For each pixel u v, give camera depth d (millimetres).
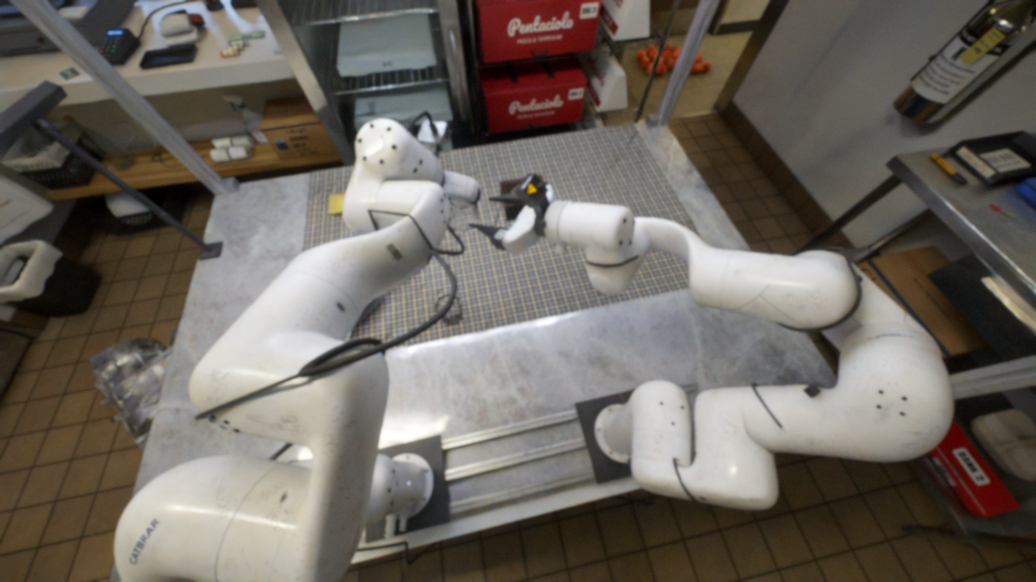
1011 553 1355
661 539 1386
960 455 1272
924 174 1128
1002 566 1336
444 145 589
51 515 1444
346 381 261
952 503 1229
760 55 2267
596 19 1433
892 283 1362
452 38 1150
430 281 1077
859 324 452
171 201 2295
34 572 1353
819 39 1900
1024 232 1011
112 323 1870
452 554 1369
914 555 1355
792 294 406
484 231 683
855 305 385
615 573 1336
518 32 1417
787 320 423
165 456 843
